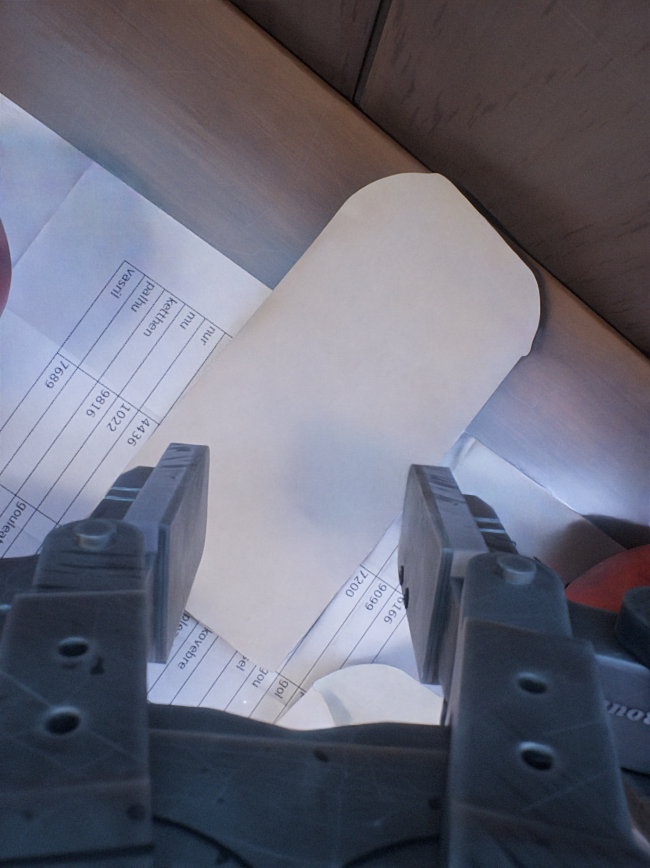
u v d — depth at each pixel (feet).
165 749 0.191
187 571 0.383
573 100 0.430
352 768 0.191
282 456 0.568
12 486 0.577
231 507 0.570
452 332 0.564
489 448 0.616
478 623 0.228
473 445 0.612
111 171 0.584
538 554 0.618
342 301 0.562
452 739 0.191
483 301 0.567
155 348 0.586
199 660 0.593
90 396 0.582
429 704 0.565
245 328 0.574
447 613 0.323
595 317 0.624
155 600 0.325
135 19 0.584
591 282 0.607
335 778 0.187
